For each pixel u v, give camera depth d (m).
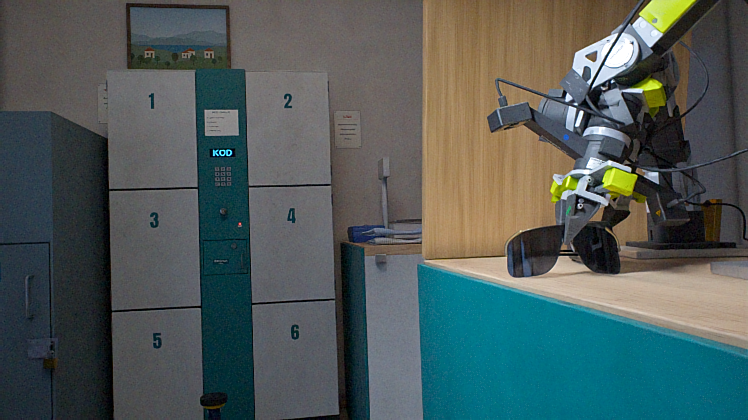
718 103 3.321
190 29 2.871
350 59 2.999
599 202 0.639
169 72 2.408
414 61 3.052
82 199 2.194
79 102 2.787
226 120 2.440
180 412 2.364
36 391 1.891
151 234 2.374
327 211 2.491
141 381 2.347
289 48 2.953
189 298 2.385
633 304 0.434
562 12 1.073
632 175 0.595
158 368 2.358
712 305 0.415
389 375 2.014
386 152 3.010
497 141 1.091
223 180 2.426
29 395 1.887
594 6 1.081
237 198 2.435
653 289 0.520
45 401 1.894
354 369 2.385
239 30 2.917
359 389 2.206
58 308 1.944
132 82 2.386
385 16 3.037
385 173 2.608
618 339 0.403
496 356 0.654
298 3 2.969
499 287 0.639
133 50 2.825
